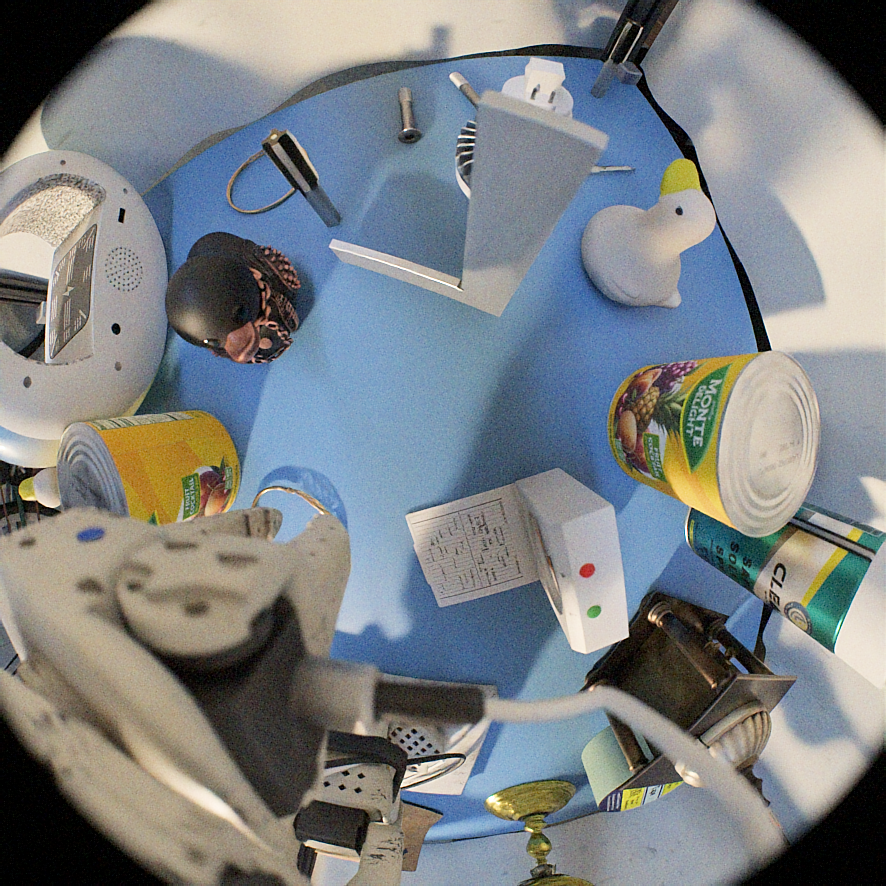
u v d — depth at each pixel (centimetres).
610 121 17.4
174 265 18.5
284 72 14.0
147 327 16.3
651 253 13.5
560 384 19.8
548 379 19.8
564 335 19.5
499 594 21.3
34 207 5.9
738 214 16.1
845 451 12.9
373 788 11.1
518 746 23.4
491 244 10.5
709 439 10.6
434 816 24.1
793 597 10.0
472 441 20.2
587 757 22.4
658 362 19.7
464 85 16.3
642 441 15.8
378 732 15.4
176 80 8.9
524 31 14.2
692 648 15.0
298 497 20.5
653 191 18.2
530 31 14.3
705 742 10.3
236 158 17.6
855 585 6.4
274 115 17.1
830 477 15.2
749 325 19.3
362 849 7.5
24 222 6.0
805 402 9.9
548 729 23.1
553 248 18.9
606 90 16.1
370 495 20.5
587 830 23.7
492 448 20.2
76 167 7.1
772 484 10.3
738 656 16.2
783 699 18.1
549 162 5.5
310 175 13.2
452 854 24.6
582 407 20.0
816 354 14.8
